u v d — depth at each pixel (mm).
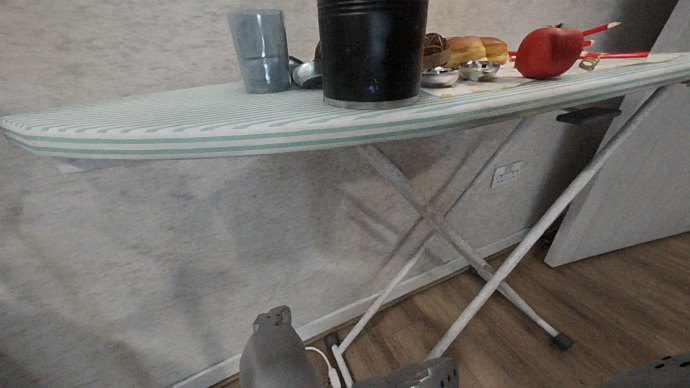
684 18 742
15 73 393
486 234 1181
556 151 1122
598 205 1050
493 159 752
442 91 296
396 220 879
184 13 435
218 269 670
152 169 511
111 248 542
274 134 211
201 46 461
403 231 920
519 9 718
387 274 991
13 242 476
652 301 1051
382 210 830
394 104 237
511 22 726
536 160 1088
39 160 441
